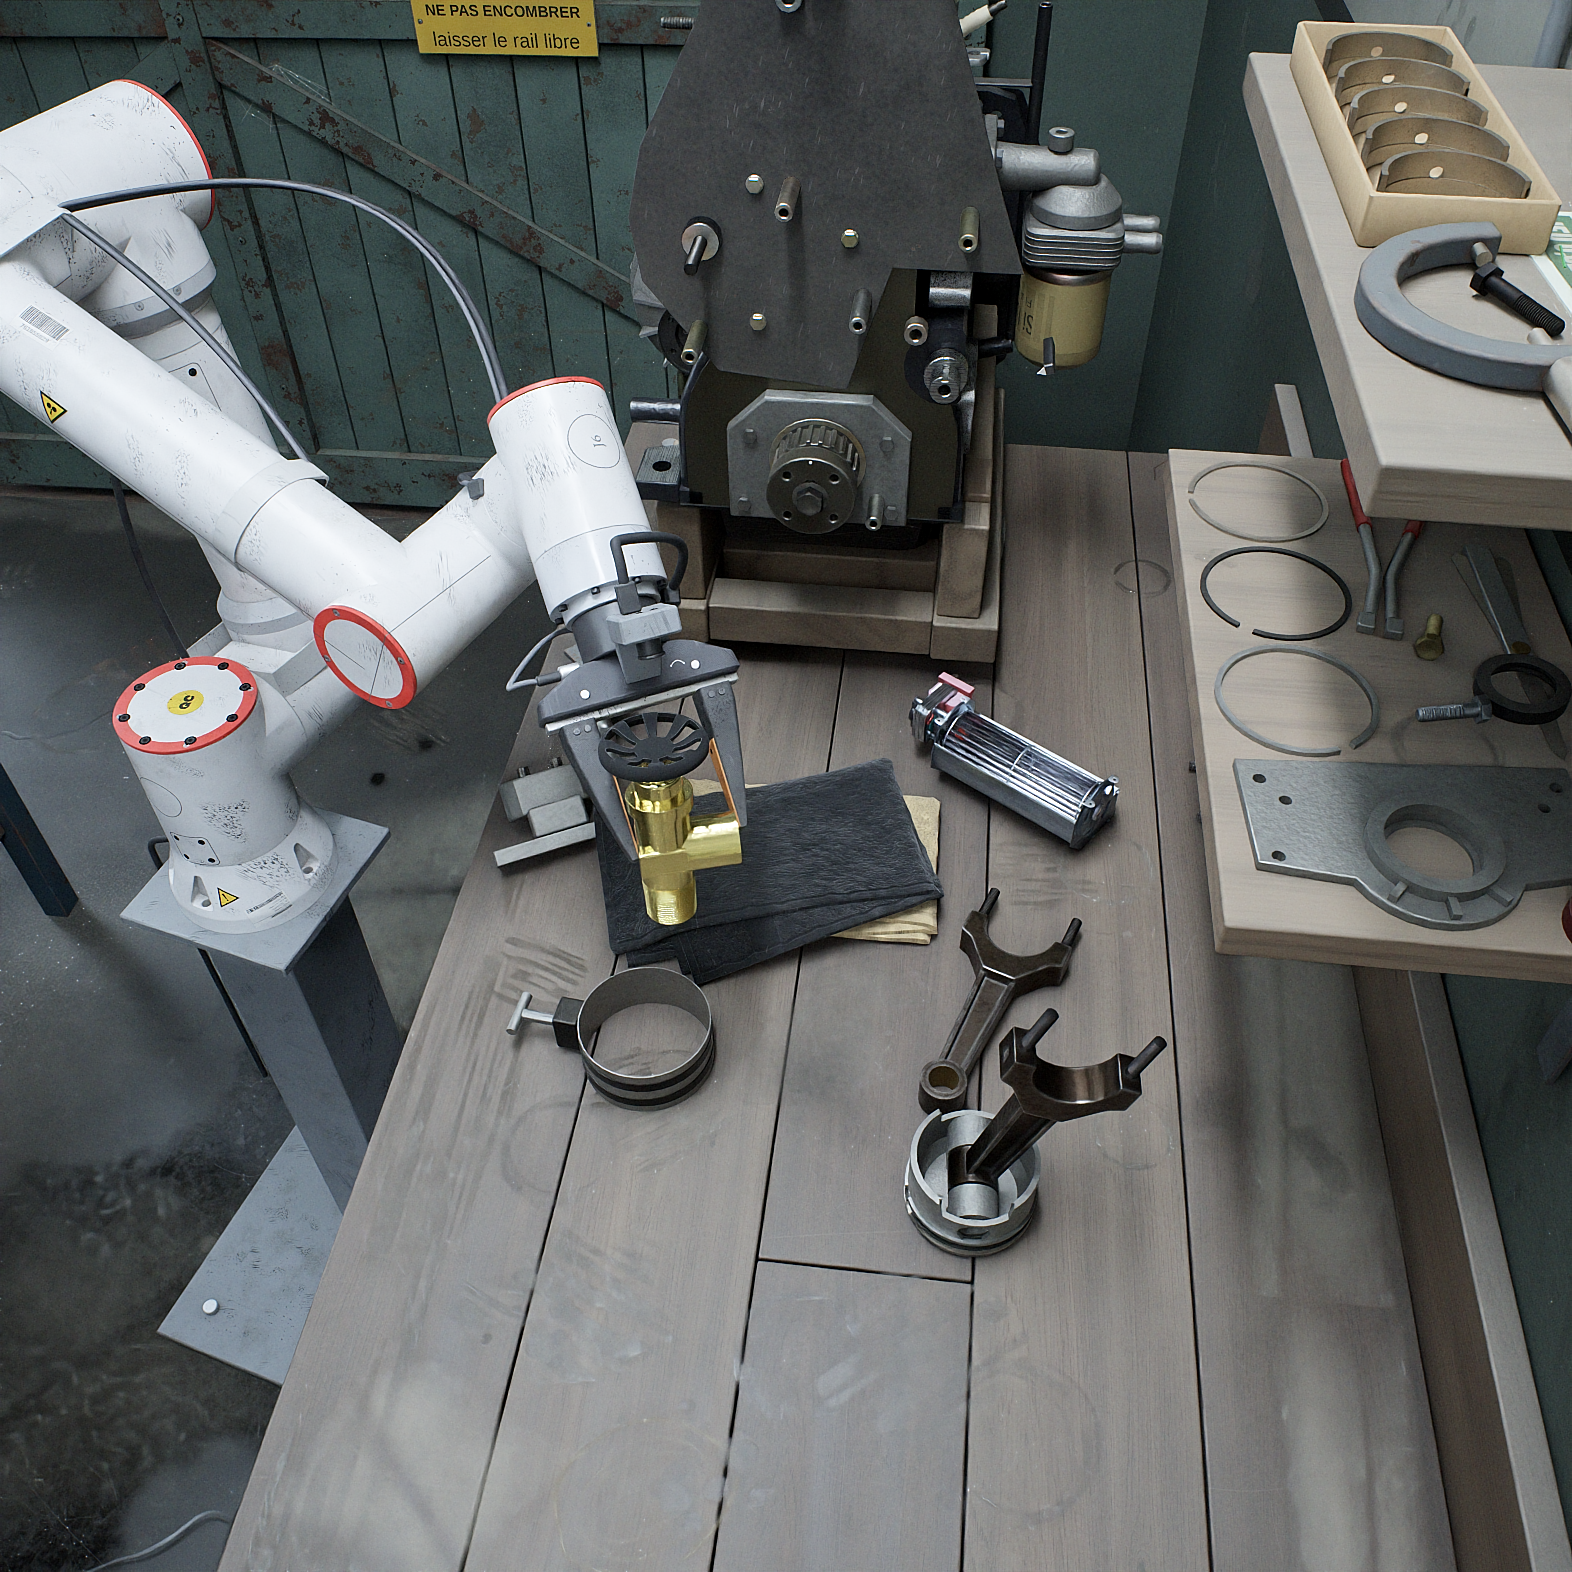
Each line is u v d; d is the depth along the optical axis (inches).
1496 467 17.77
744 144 36.21
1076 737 47.22
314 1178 73.77
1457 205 21.42
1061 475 57.98
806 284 38.79
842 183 36.63
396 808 93.08
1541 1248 29.22
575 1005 38.14
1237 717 28.34
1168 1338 33.04
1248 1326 33.20
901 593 48.13
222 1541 61.84
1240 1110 37.28
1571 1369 27.41
